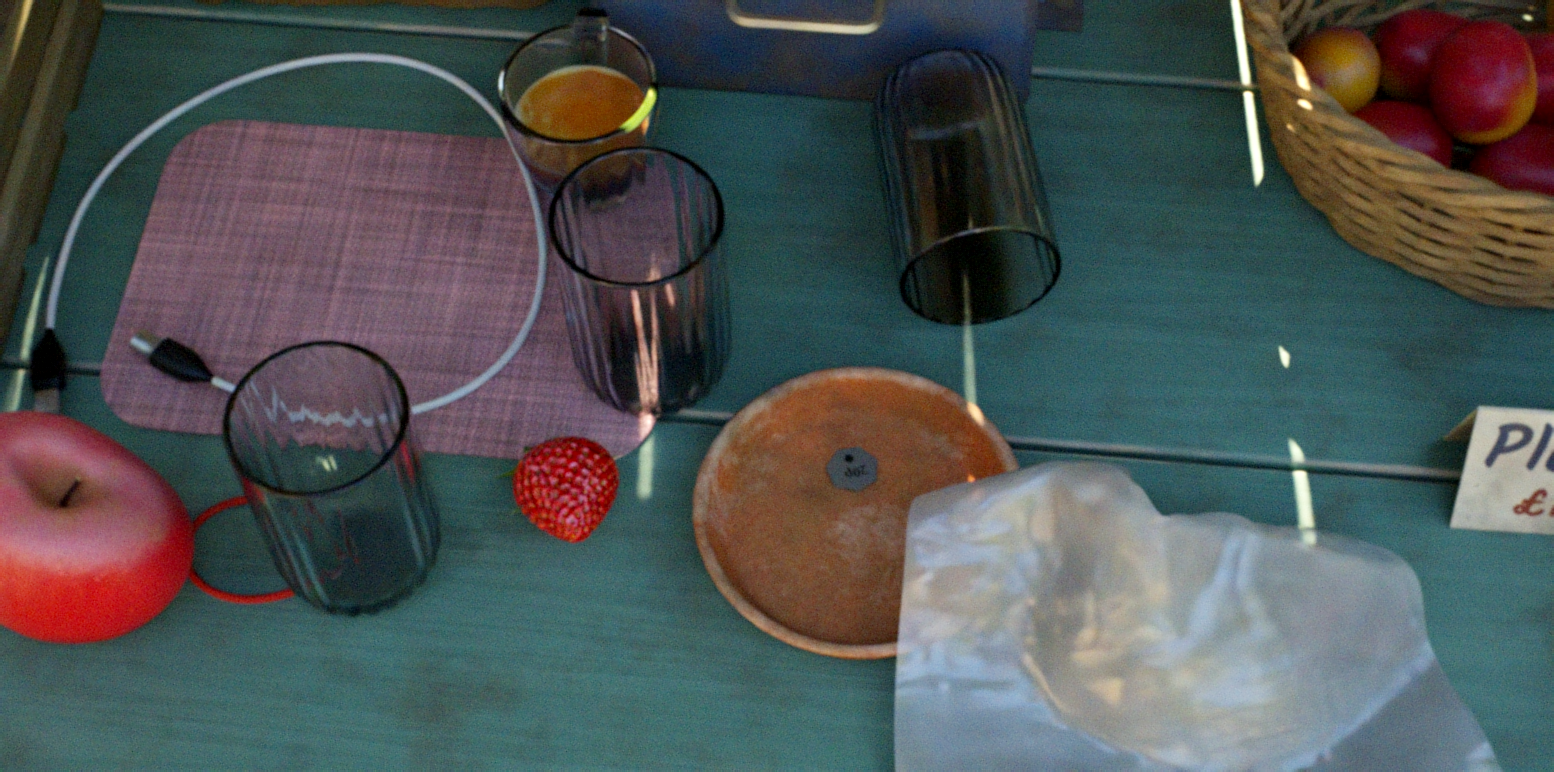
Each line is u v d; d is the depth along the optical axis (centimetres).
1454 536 91.1
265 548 91.6
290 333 96.8
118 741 87.3
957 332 96.6
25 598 83.9
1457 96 94.6
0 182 95.4
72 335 97.2
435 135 102.4
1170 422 94.1
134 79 104.6
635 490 92.8
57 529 83.2
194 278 98.4
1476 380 95.0
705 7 98.9
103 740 87.4
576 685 88.3
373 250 99.1
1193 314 96.9
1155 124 102.3
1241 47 104.6
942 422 92.9
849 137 102.2
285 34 105.9
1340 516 91.7
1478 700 87.4
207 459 93.9
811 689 88.0
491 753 86.8
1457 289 96.7
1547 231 88.8
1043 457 93.3
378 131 102.5
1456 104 94.7
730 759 86.6
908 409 93.4
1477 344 95.9
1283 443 93.5
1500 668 88.1
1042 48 104.8
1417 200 90.8
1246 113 102.6
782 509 91.7
